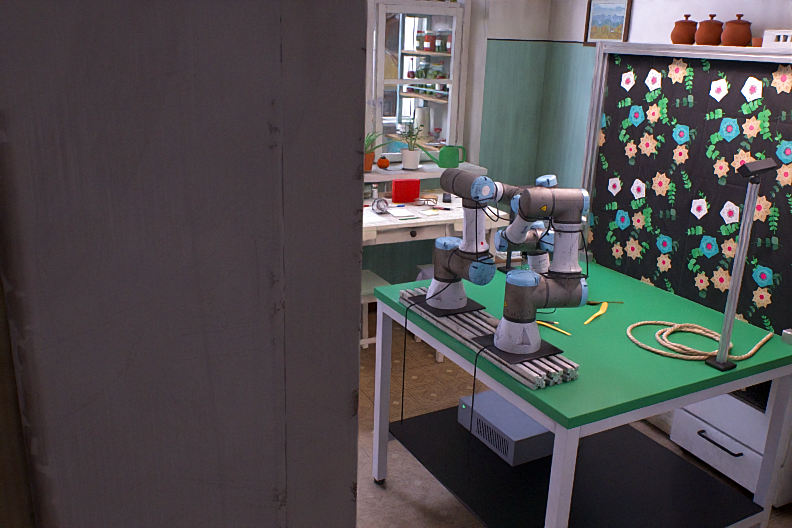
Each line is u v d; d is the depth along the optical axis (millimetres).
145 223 166
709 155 2413
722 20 3334
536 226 2192
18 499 182
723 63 2328
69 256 160
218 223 173
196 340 179
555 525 1841
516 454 2497
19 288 158
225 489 195
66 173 155
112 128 157
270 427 195
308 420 214
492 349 1982
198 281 175
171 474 187
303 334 205
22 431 178
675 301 2537
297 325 204
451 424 2763
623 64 2688
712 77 2369
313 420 215
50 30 146
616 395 1851
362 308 3864
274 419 195
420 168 4358
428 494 2726
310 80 185
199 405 184
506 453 2526
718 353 2030
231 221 174
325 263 202
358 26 186
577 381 1919
